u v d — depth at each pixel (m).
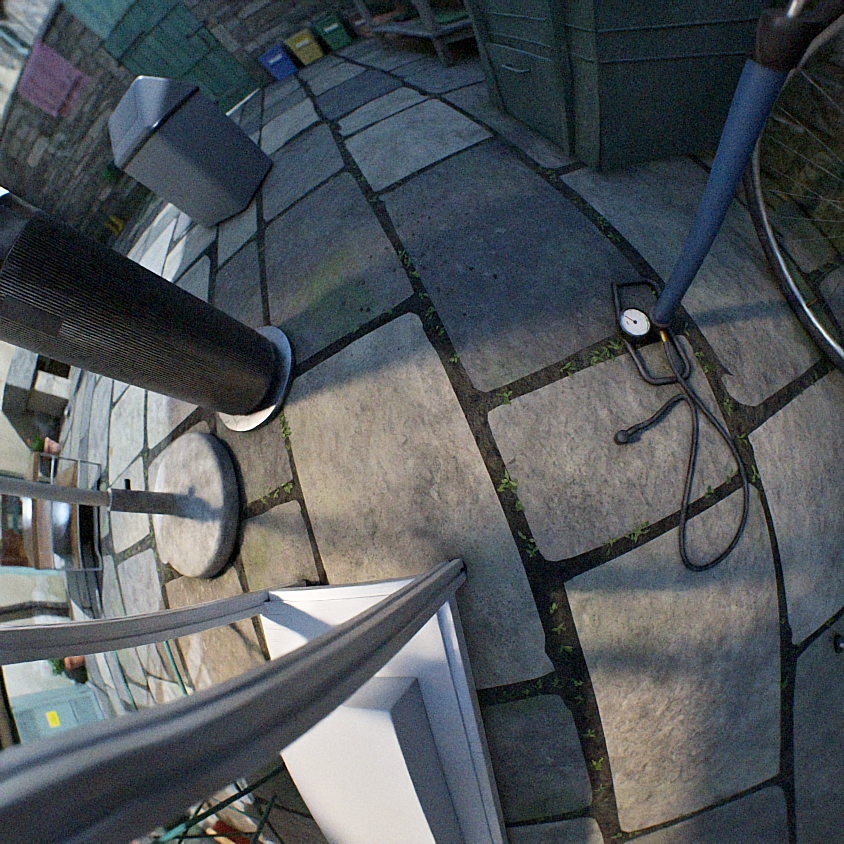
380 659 0.229
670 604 0.406
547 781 0.384
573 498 0.514
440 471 0.612
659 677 0.374
